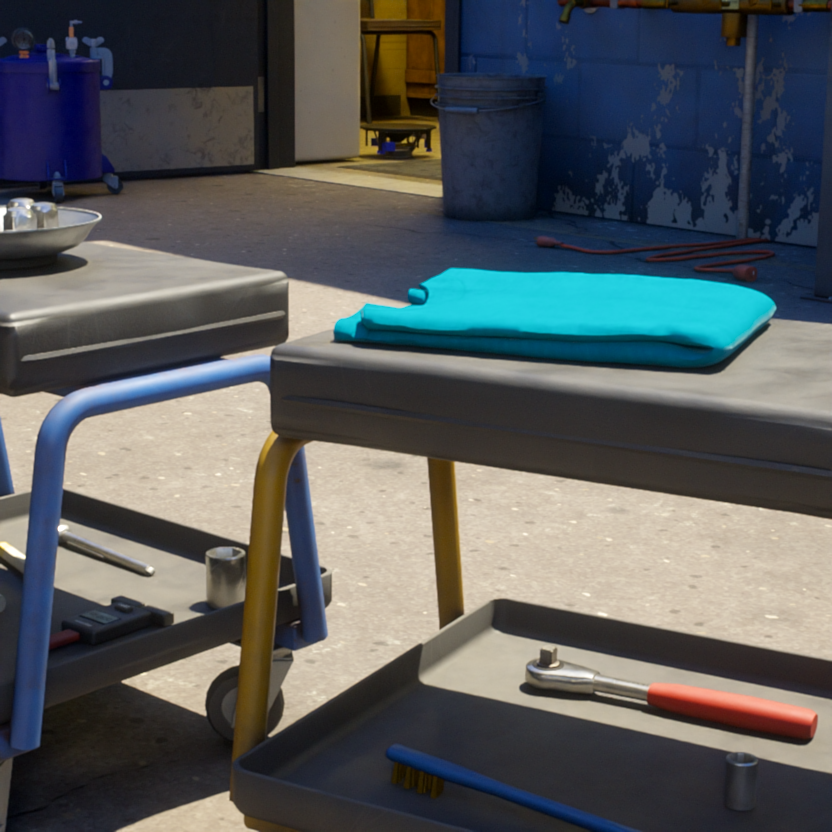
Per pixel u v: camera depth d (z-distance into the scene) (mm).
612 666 1243
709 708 1141
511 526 1961
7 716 1144
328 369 990
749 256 4002
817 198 4124
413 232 4360
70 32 4924
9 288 1188
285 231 4358
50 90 4865
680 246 4130
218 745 1384
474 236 4298
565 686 1185
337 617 1671
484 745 1110
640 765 1083
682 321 975
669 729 1137
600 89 4595
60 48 5274
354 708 1140
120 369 1165
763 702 1133
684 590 1755
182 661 1558
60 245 1260
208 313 1214
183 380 1185
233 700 1379
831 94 3352
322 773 1068
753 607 1708
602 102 4596
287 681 1515
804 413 861
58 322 1121
